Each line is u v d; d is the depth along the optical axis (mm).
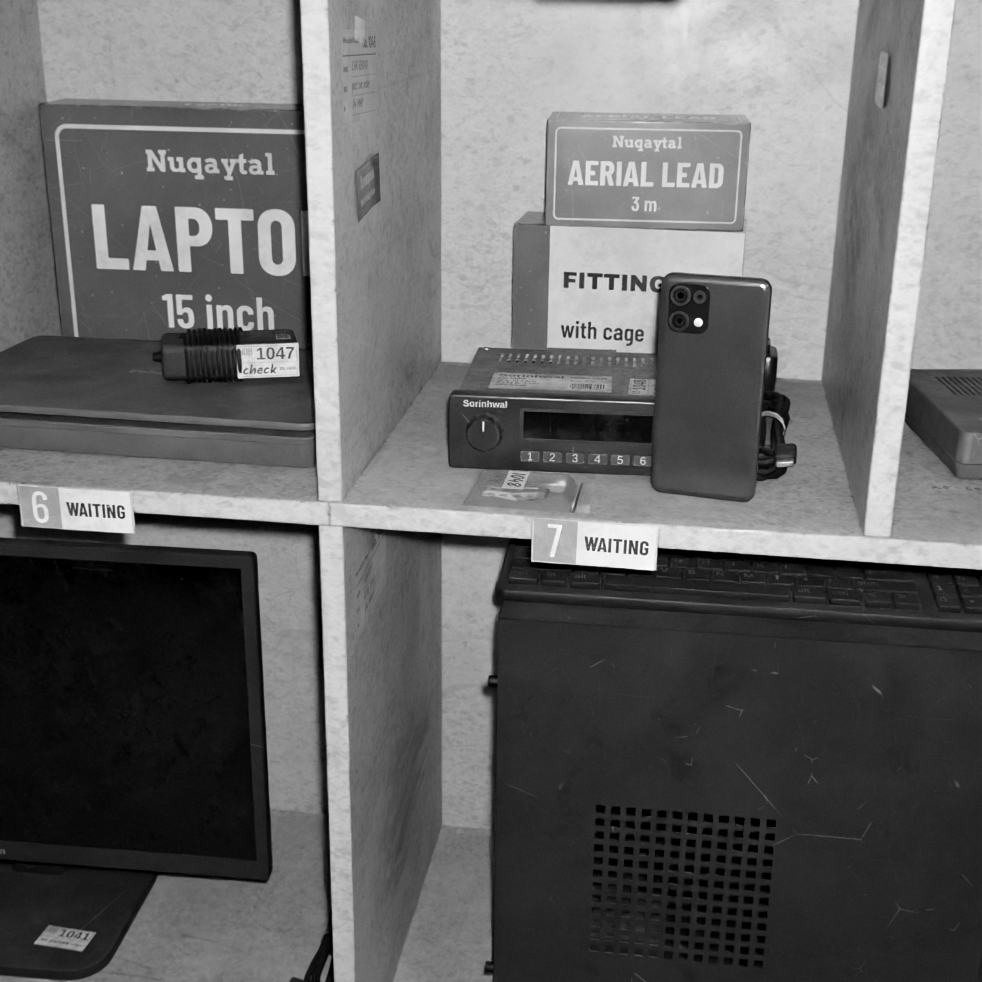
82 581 1199
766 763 1100
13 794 1285
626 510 979
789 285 1276
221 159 1245
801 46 1204
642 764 1116
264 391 1117
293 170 1241
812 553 945
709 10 1206
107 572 1193
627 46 1226
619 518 964
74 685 1236
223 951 1335
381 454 1088
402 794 1290
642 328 1224
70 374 1159
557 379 1101
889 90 950
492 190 1287
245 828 1268
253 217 1260
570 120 1170
